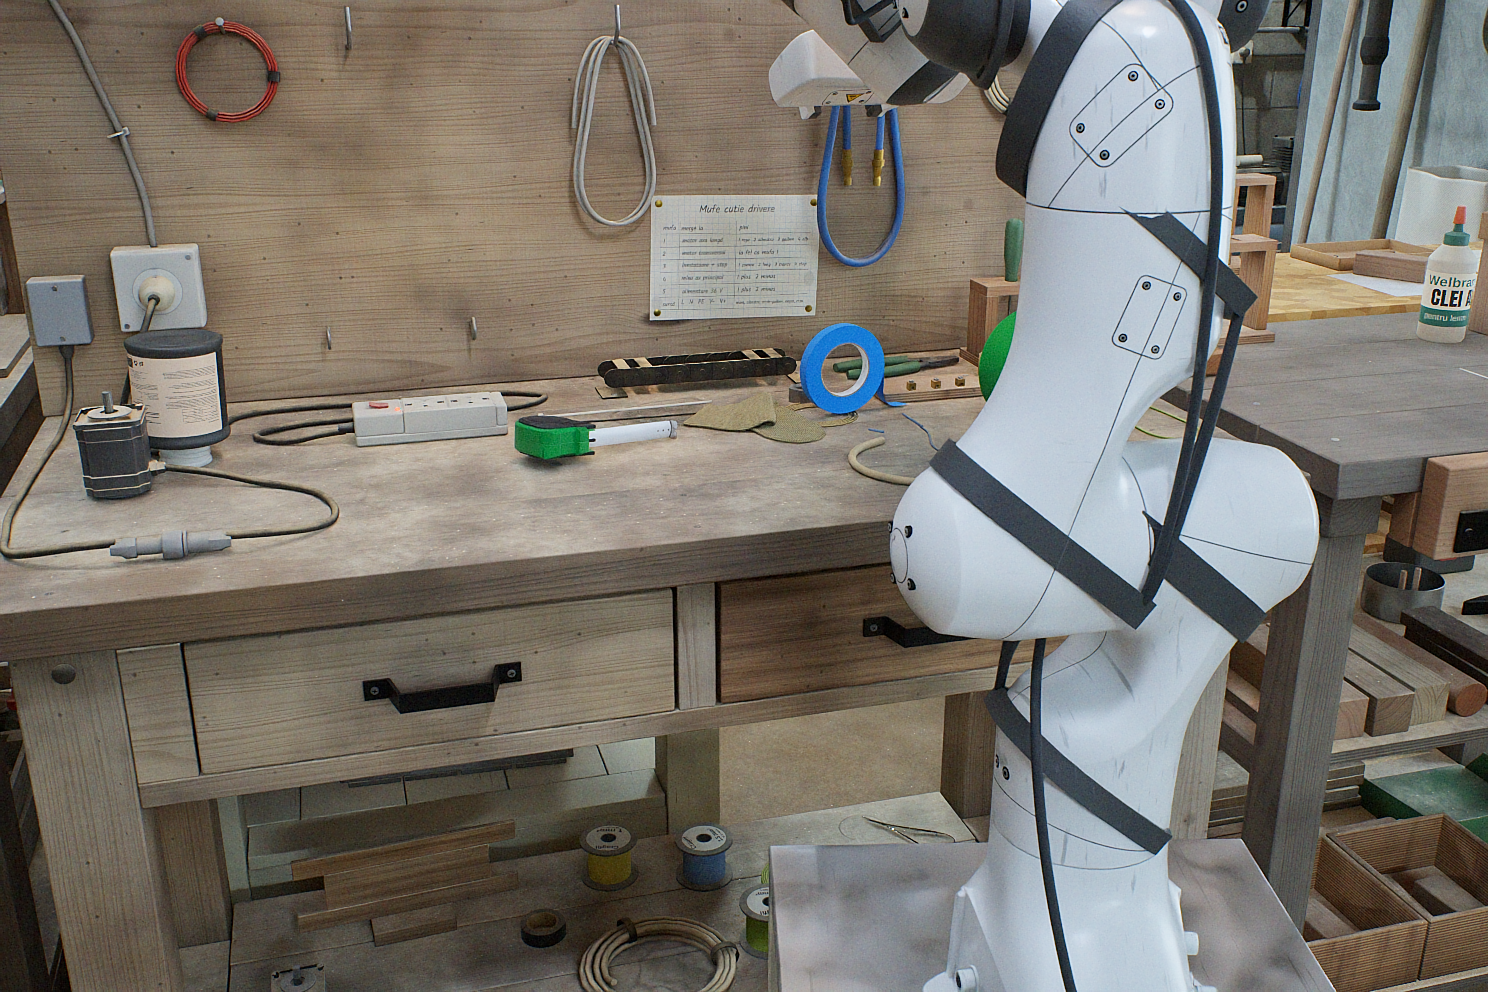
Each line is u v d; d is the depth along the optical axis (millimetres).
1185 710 846
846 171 1719
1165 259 747
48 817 1207
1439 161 3490
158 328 1548
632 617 1297
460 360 1691
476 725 1290
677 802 2094
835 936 1029
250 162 1557
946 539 788
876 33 1151
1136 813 853
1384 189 3570
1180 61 725
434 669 1261
